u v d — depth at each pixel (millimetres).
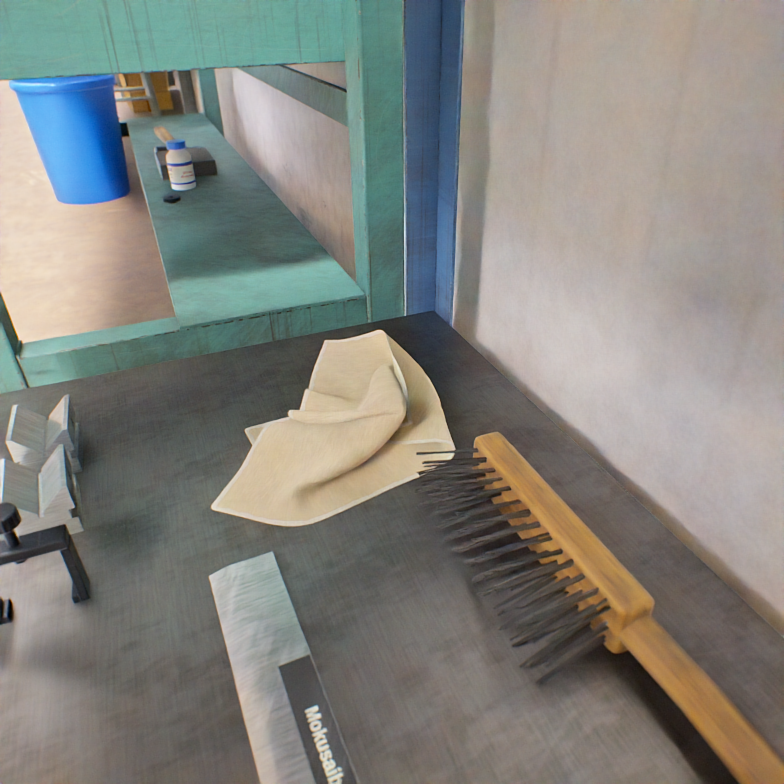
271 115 1537
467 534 418
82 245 1438
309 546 411
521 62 559
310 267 865
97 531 426
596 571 342
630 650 325
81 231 1522
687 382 457
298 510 431
